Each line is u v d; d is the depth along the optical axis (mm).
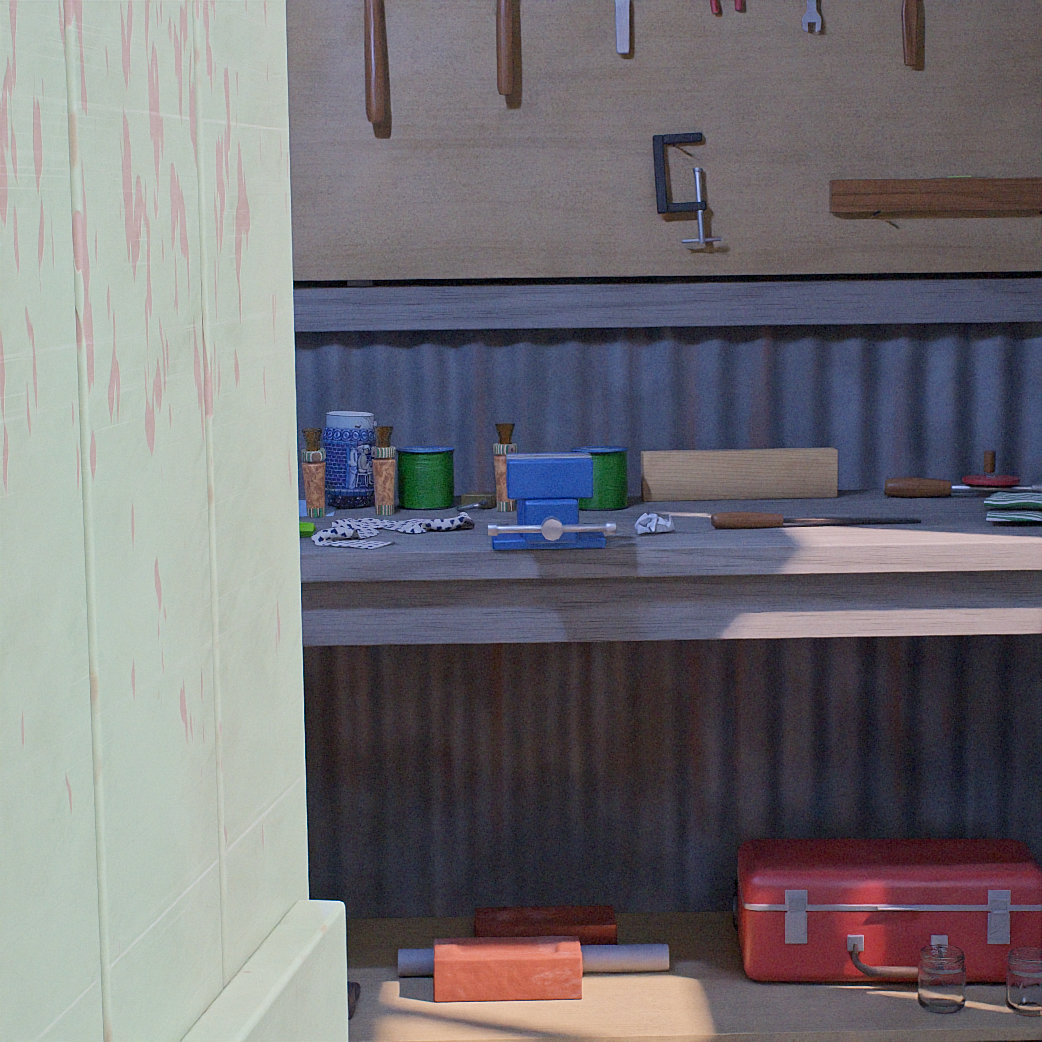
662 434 3611
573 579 3011
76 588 686
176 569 785
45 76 657
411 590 3007
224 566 844
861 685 3673
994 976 3269
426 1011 3205
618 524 3208
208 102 819
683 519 3252
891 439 3628
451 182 3489
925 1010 3185
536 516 2883
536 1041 3100
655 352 3599
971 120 3497
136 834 744
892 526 3153
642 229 3506
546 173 3490
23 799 644
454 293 3534
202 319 821
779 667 3677
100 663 708
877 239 3517
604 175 3493
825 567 2992
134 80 737
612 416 3607
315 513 3312
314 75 3462
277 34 914
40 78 653
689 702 3683
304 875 968
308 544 3048
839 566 2993
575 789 3683
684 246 3511
